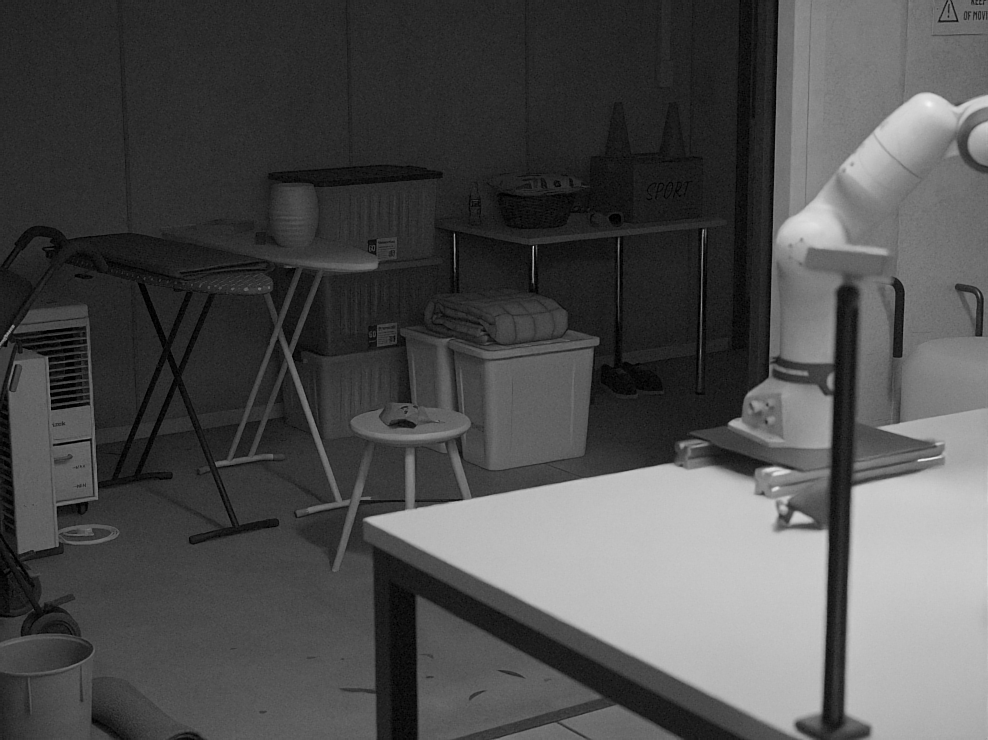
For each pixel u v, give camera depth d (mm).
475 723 4236
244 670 4572
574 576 2492
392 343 6976
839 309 1870
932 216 4695
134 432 6059
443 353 6579
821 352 2972
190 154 6863
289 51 7025
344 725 4228
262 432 6449
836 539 1912
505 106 7635
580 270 8003
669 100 8128
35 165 6530
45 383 5362
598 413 7312
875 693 2075
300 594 5143
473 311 6472
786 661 2175
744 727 2032
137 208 6778
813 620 2315
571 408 6562
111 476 6399
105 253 5796
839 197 2968
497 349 6373
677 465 3060
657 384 7619
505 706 4335
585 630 2285
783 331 3003
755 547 2618
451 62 7449
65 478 5833
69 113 6569
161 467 6517
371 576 5298
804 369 2977
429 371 6663
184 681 4501
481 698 4385
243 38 6907
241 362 7131
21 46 6429
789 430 2997
